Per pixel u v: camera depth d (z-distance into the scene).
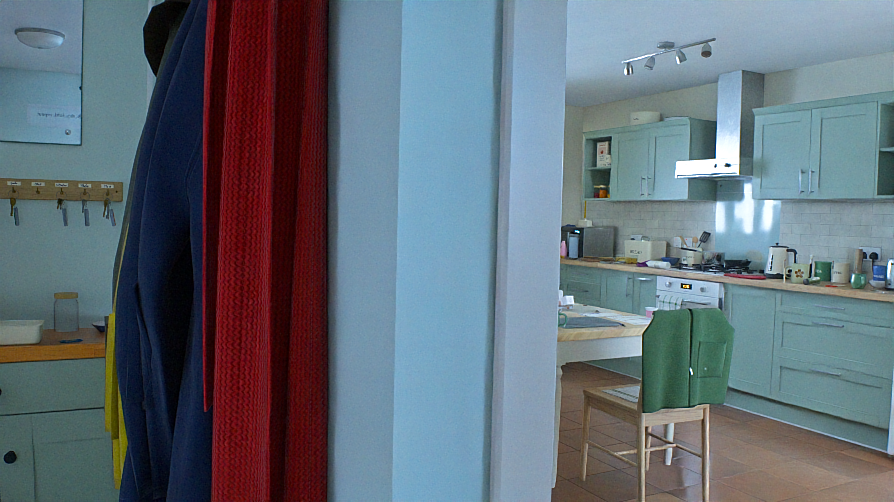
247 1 0.669
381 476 0.593
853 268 4.666
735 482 3.492
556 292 0.618
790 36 4.196
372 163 0.608
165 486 0.895
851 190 4.345
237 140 0.676
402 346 0.570
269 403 0.657
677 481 3.500
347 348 0.664
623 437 4.208
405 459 0.577
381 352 0.592
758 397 4.746
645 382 3.016
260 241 0.684
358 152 0.637
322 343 0.703
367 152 0.618
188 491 0.822
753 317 4.717
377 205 0.598
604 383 5.596
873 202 4.540
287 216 0.709
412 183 0.566
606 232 6.655
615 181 6.290
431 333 0.581
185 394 0.846
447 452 0.595
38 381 1.925
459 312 0.592
